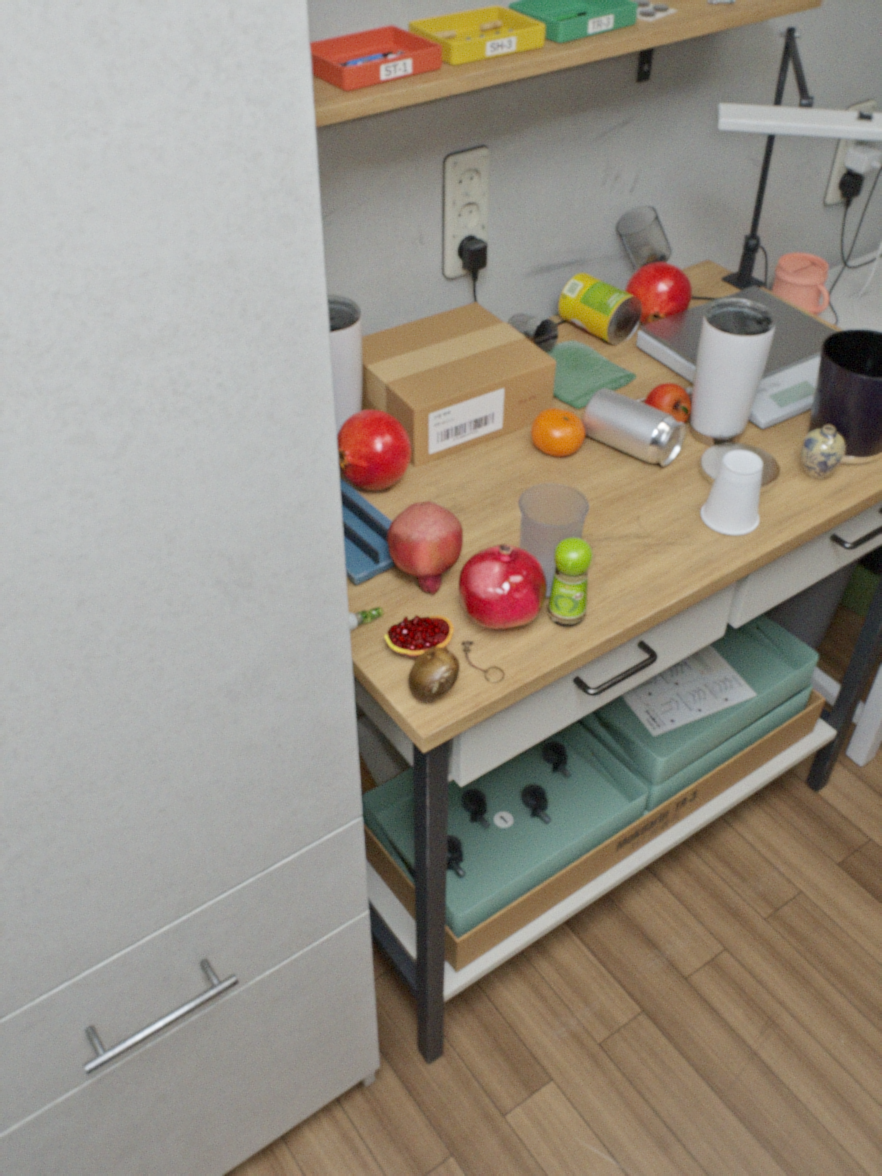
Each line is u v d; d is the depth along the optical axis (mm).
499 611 1156
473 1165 1612
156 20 618
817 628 2327
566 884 1699
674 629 1341
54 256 659
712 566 1299
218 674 949
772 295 1707
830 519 1375
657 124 1659
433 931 1458
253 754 1039
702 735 1742
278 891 1198
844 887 1961
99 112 628
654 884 1961
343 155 1372
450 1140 1638
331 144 1354
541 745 1897
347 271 1475
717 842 2028
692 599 1278
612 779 1824
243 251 733
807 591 2232
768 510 1378
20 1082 1114
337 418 1439
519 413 1483
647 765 1737
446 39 1292
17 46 584
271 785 1083
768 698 1829
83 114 624
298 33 671
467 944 1603
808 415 1536
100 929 1051
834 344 1435
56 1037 1107
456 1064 1721
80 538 785
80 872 988
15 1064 1092
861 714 2092
